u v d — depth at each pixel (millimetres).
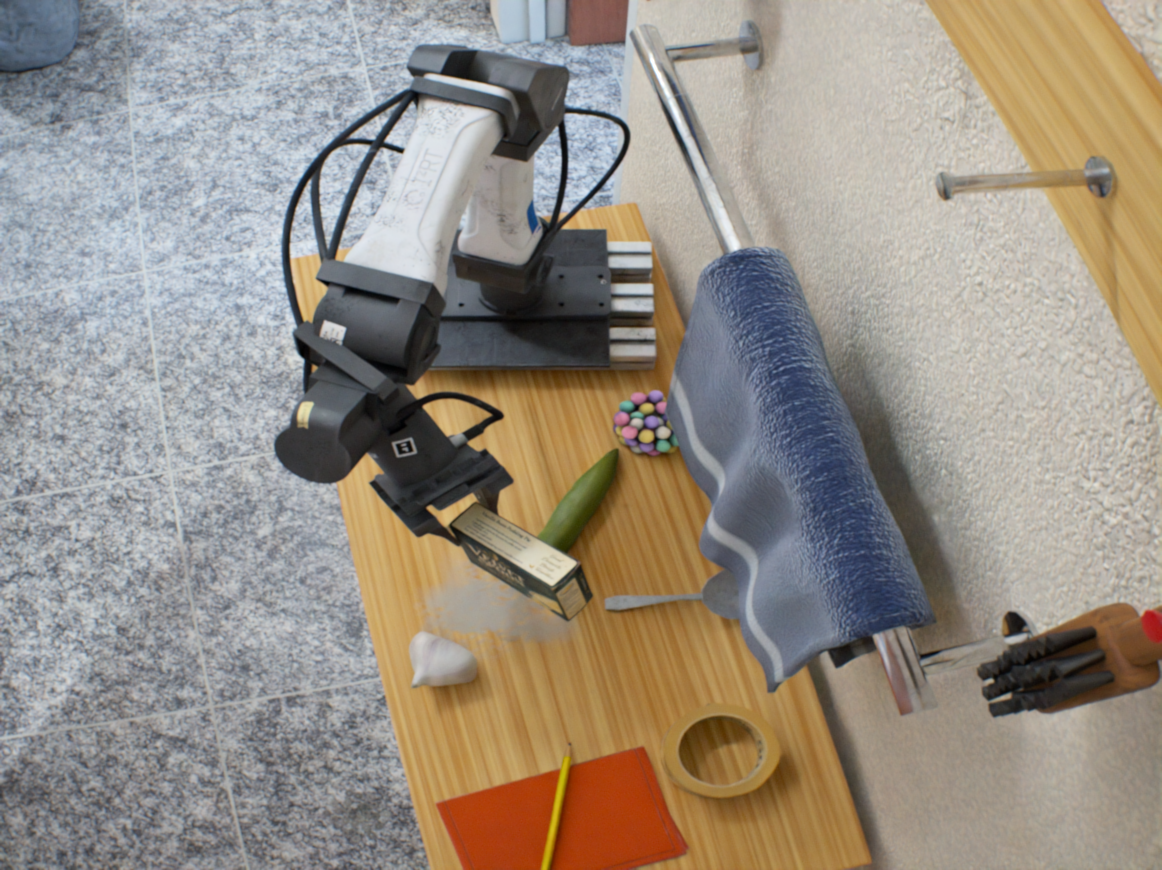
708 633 1148
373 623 1148
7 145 2200
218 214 2125
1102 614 465
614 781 1083
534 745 1100
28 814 1666
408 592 1162
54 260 2083
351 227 2113
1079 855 643
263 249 2092
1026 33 459
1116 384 506
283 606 1817
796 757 1096
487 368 1260
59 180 2161
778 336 722
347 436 807
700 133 806
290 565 1845
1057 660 476
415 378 840
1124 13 415
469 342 1228
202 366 1992
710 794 1036
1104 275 460
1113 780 586
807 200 845
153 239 2102
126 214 2126
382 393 823
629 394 1256
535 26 2255
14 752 1706
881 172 700
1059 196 477
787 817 1072
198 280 2064
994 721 739
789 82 807
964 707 788
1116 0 416
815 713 1114
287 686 1764
